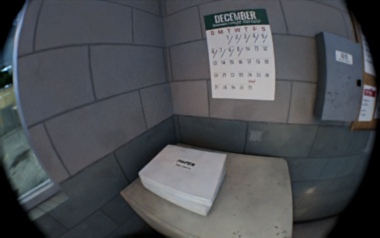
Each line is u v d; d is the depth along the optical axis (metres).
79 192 0.230
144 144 0.536
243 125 0.543
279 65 0.378
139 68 0.486
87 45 0.268
